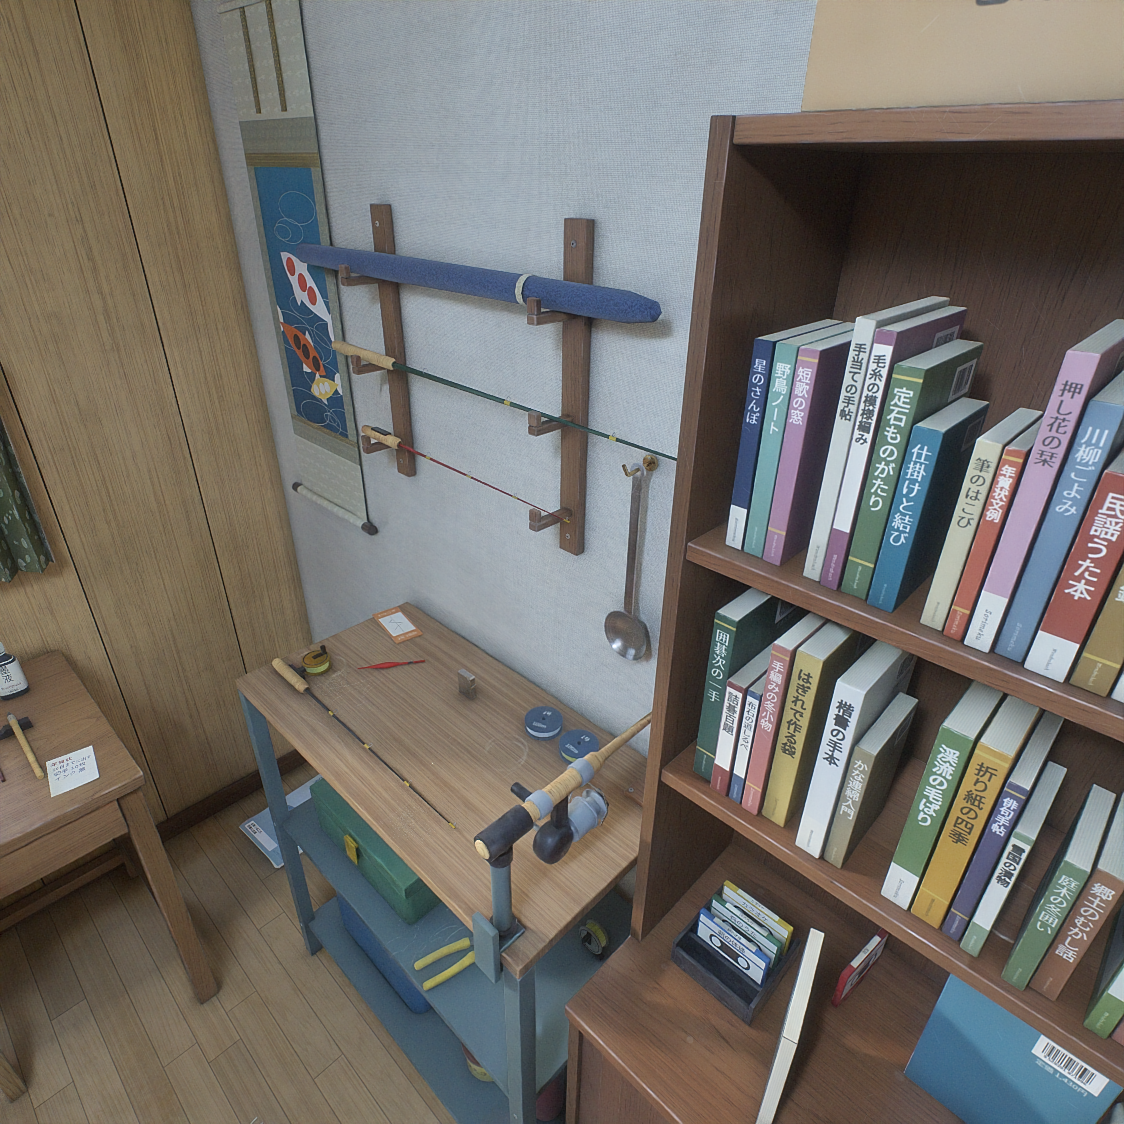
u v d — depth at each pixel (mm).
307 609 2214
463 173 1097
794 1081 849
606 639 1240
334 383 1590
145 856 1463
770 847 755
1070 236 592
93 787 1340
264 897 1973
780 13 712
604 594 1203
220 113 1552
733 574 665
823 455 635
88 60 1400
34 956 1816
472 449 1325
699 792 808
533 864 1048
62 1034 1655
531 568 1323
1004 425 524
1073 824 615
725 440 677
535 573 1319
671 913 1039
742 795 788
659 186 871
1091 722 491
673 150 842
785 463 612
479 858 1056
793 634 694
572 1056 985
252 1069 1597
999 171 610
